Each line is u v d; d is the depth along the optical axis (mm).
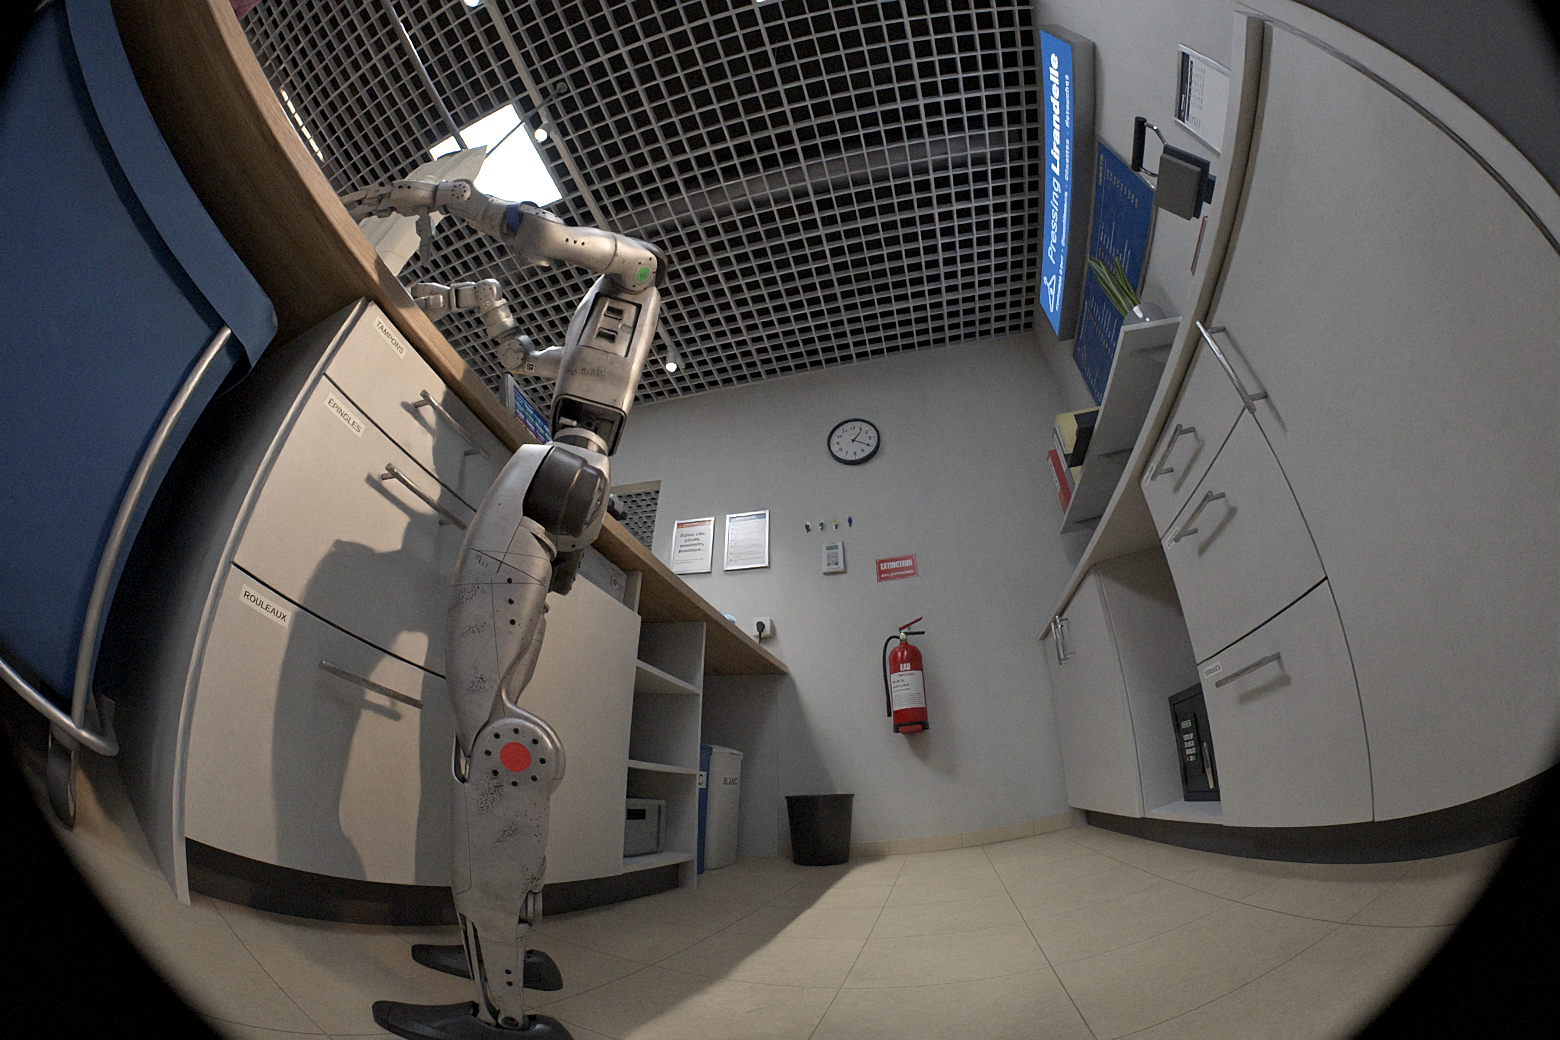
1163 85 1085
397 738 488
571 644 940
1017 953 452
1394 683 226
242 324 424
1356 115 235
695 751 1361
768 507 2907
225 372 420
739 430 3317
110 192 191
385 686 504
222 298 389
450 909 451
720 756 1674
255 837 210
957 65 1970
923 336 3256
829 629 2380
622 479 3312
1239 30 335
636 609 1255
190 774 174
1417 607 219
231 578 330
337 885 302
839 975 477
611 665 1053
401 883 365
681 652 1585
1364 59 108
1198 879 471
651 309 863
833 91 2688
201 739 212
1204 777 738
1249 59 348
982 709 1948
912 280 3733
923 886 1031
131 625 333
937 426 2948
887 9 2297
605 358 767
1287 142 357
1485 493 143
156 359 300
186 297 344
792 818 1649
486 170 2275
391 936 302
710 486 3100
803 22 2371
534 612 469
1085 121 1609
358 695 456
